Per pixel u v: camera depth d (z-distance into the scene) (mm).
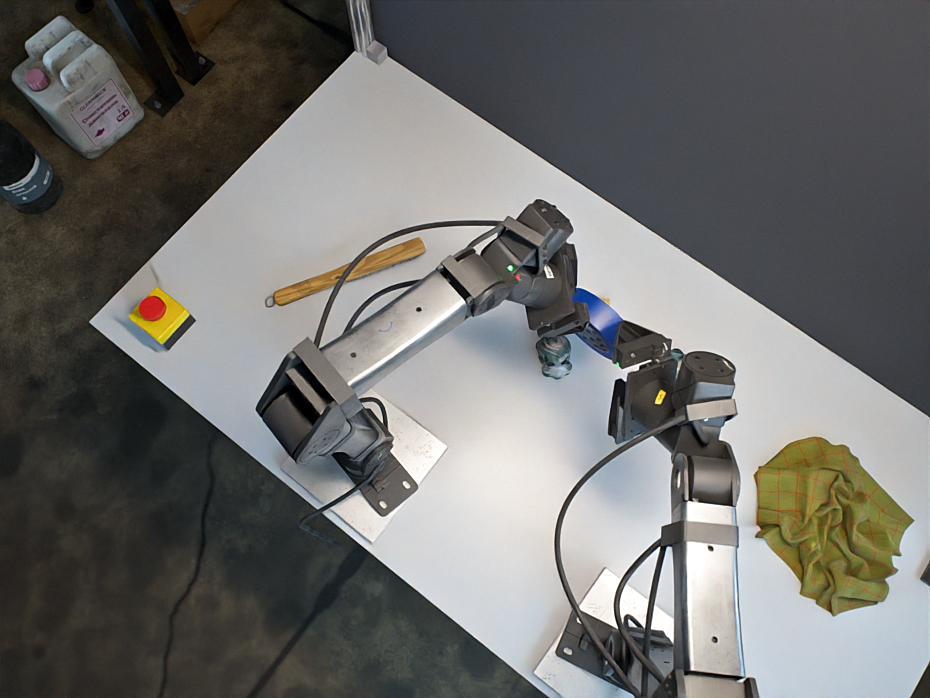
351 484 1235
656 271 1367
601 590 1190
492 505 1238
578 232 1388
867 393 1303
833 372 1314
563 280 1021
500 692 1874
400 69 1490
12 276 2190
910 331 1151
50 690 1860
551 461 1261
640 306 1346
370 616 1923
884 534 1205
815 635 1183
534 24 1148
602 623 1166
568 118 1282
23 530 1976
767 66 934
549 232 910
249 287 1347
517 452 1265
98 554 1960
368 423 1070
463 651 1901
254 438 1266
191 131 2342
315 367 816
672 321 1338
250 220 1387
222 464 2035
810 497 1221
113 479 2019
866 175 968
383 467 1234
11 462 2028
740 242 1248
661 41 1012
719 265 1339
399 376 1302
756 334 1333
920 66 804
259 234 1379
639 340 982
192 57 2310
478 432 1274
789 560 1216
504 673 1887
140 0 2399
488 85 1356
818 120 949
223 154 2319
